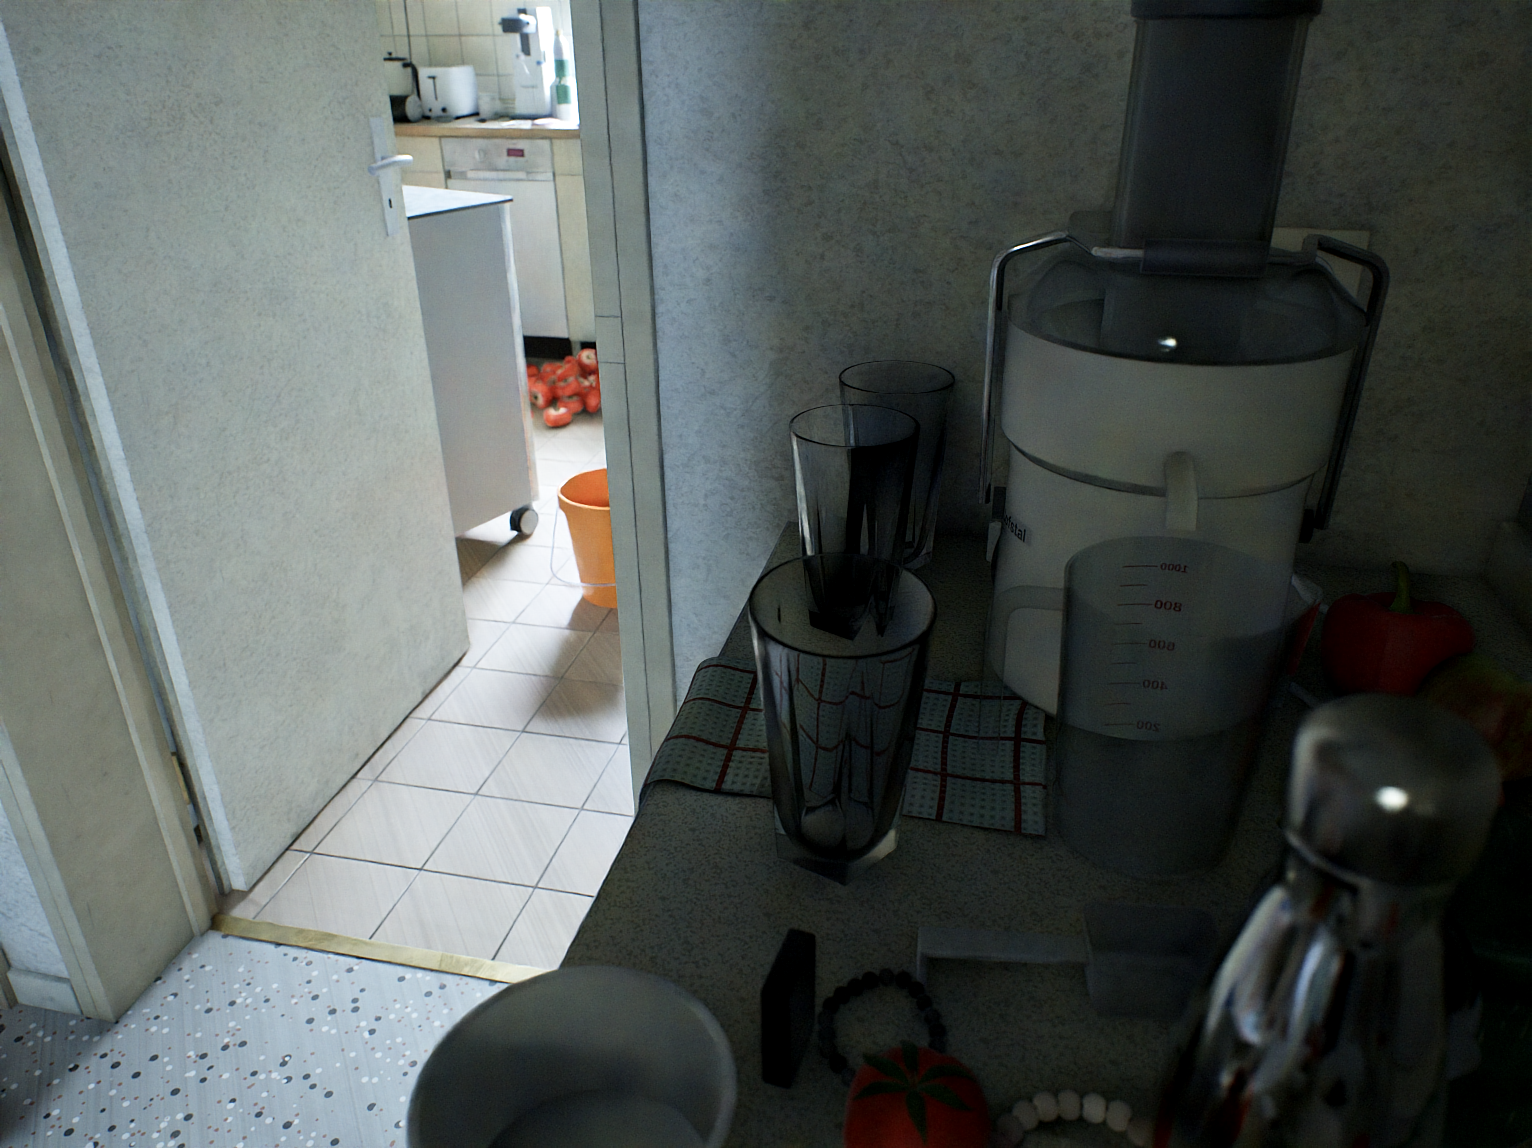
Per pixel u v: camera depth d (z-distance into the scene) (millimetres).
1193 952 525
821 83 848
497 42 4589
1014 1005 508
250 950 1694
